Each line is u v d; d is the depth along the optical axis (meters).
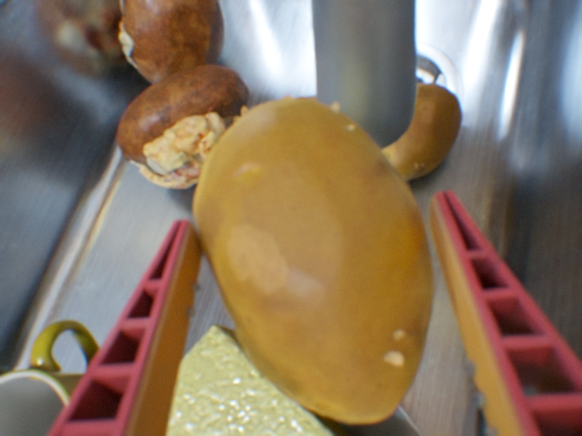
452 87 0.403
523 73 0.391
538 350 0.077
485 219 0.353
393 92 0.150
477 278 0.098
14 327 0.369
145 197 0.415
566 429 0.073
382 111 0.157
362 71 0.139
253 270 0.105
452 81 0.406
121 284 0.387
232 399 0.253
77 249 0.403
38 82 0.346
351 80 0.143
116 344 0.092
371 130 0.165
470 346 0.088
